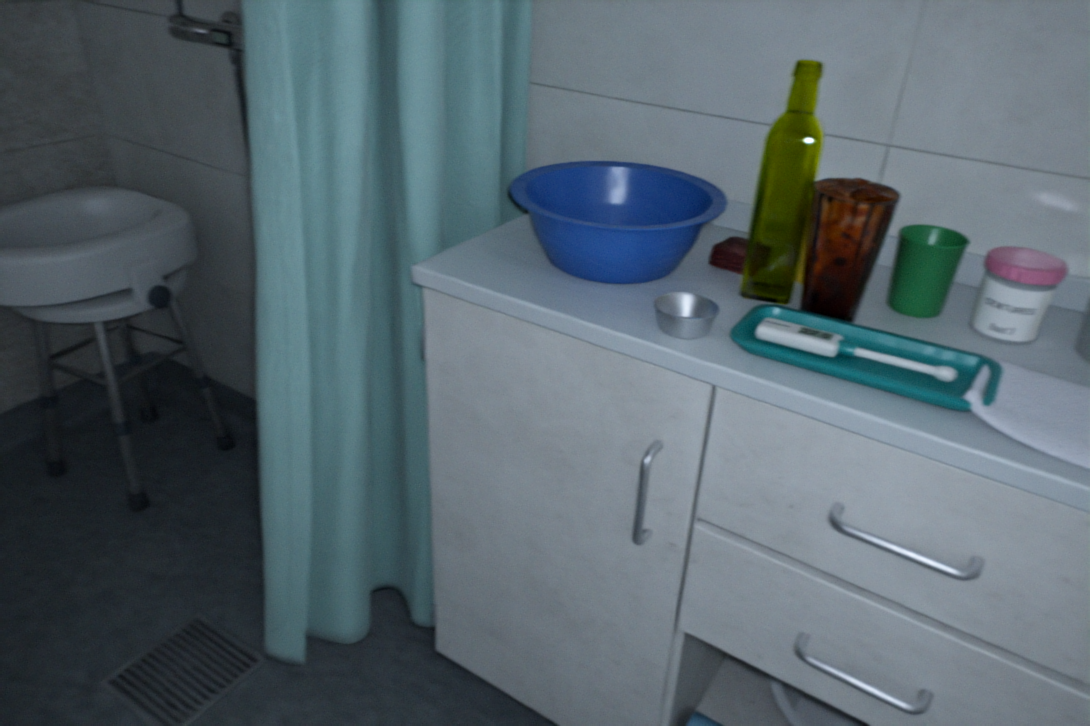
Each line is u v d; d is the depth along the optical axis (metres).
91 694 1.458
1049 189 0.962
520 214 1.344
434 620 1.325
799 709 1.275
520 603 1.187
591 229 0.937
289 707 1.448
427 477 1.313
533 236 1.131
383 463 1.398
